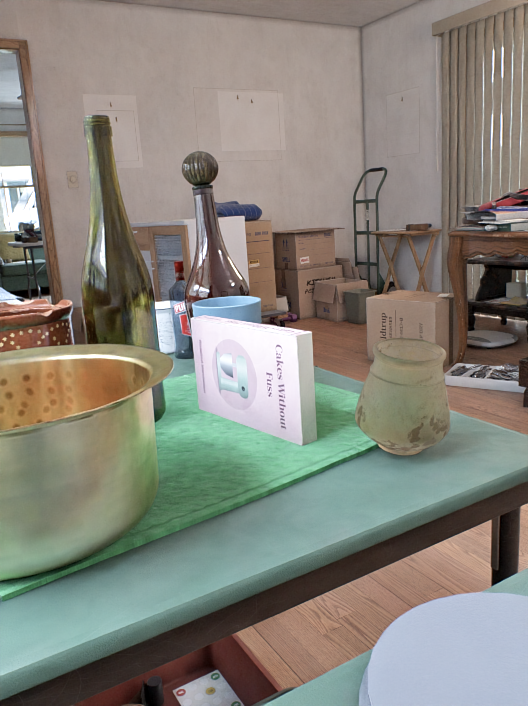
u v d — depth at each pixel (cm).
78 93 442.3
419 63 501.9
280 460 56.3
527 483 53.9
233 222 379.4
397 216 554.4
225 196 513.7
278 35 513.7
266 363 60.8
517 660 29.2
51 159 440.5
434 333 332.7
